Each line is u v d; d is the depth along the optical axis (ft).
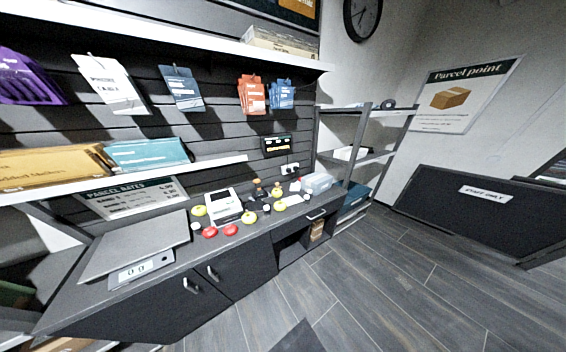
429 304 3.140
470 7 3.016
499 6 2.777
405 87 4.327
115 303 1.462
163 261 1.687
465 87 3.436
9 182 1.177
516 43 2.785
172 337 2.389
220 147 2.418
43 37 1.171
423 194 4.677
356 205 4.804
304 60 1.925
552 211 3.014
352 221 5.199
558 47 2.514
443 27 3.377
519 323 2.835
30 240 1.806
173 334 2.359
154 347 2.433
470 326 2.809
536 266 3.585
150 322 1.900
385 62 3.605
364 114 2.319
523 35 2.706
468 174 3.694
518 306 3.078
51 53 1.241
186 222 2.192
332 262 4.060
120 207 2.069
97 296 1.426
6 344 1.184
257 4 1.762
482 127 3.488
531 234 3.352
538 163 3.088
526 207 3.243
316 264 4.016
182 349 2.608
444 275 3.682
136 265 1.616
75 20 0.969
